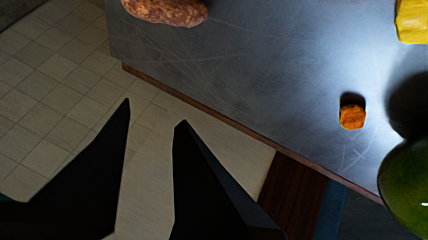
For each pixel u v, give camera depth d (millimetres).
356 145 319
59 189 67
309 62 248
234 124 397
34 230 61
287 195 1387
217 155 1413
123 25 313
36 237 66
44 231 63
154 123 1394
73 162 77
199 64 316
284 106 315
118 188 79
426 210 195
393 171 222
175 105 1483
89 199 70
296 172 1467
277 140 384
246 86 314
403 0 161
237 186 122
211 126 1485
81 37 1513
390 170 226
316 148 360
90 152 85
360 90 249
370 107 261
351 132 304
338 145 334
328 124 309
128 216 1157
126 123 113
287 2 208
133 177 1241
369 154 323
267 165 1468
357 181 387
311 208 1390
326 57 235
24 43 1395
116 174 84
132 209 1175
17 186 1084
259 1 217
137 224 1152
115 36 337
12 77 1291
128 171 1247
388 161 233
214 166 126
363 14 191
